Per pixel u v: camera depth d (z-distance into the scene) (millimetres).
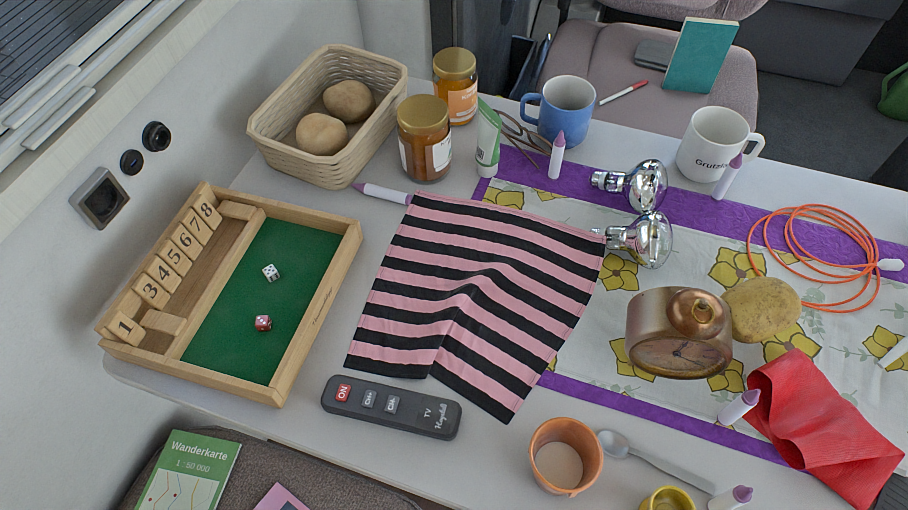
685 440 648
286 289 750
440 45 1207
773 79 2115
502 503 611
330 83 981
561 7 1511
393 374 690
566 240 799
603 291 755
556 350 706
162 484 890
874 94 2067
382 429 656
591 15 2065
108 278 762
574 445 614
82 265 715
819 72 2066
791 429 640
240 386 642
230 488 894
